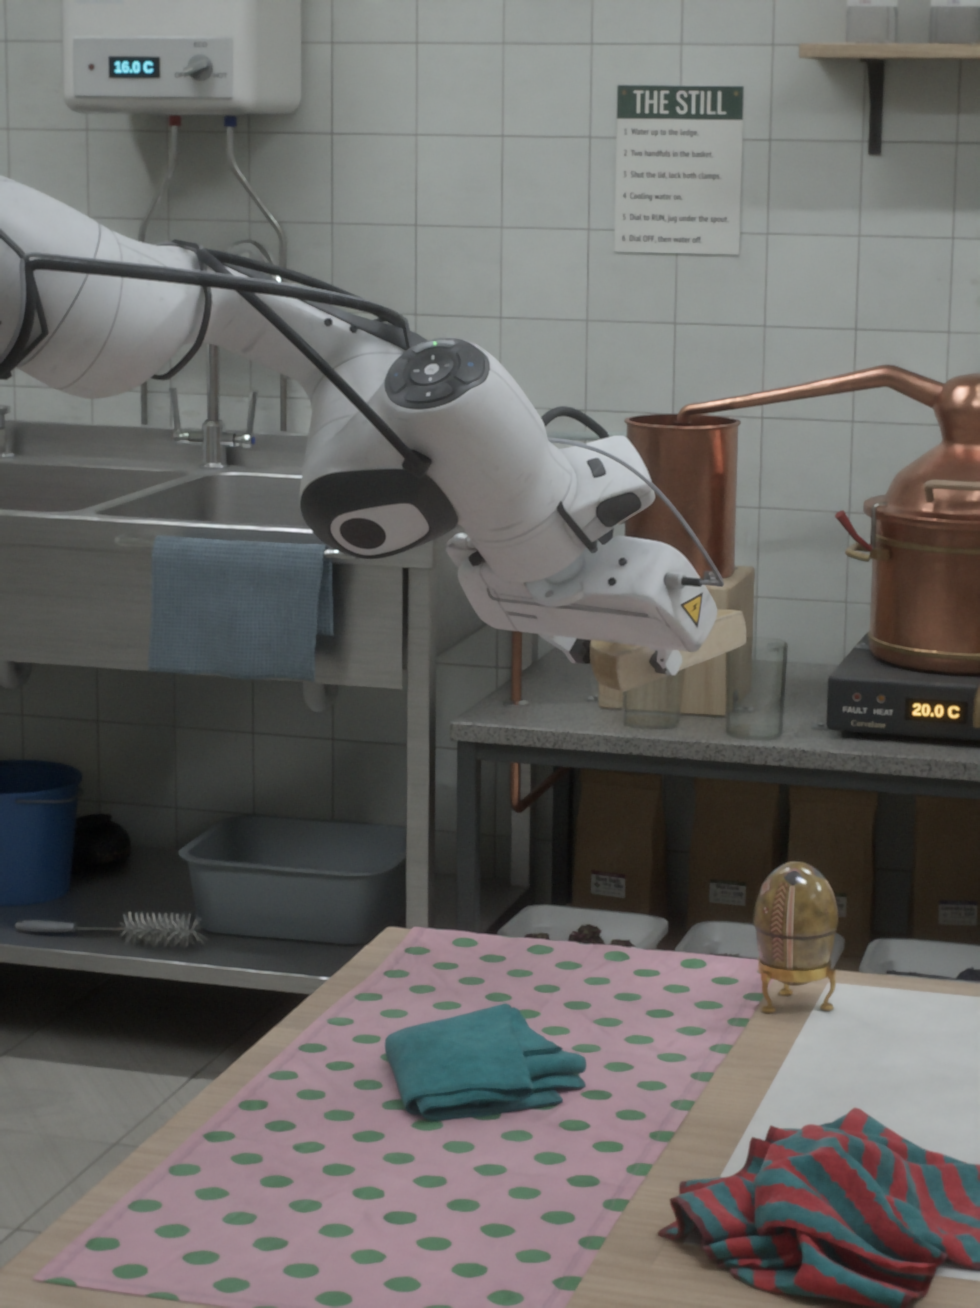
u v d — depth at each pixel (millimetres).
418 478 1880
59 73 4798
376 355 1958
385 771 4873
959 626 4010
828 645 4606
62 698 5024
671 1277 1620
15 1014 4701
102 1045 4554
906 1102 1906
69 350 1800
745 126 4483
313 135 4690
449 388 1845
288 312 1936
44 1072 4425
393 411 1857
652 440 4149
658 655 2022
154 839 5025
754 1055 1997
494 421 1857
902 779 3973
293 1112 1872
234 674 4122
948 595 4006
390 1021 2060
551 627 2045
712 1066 1970
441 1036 1926
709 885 4513
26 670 4723
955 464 4033
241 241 4598
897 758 3951
